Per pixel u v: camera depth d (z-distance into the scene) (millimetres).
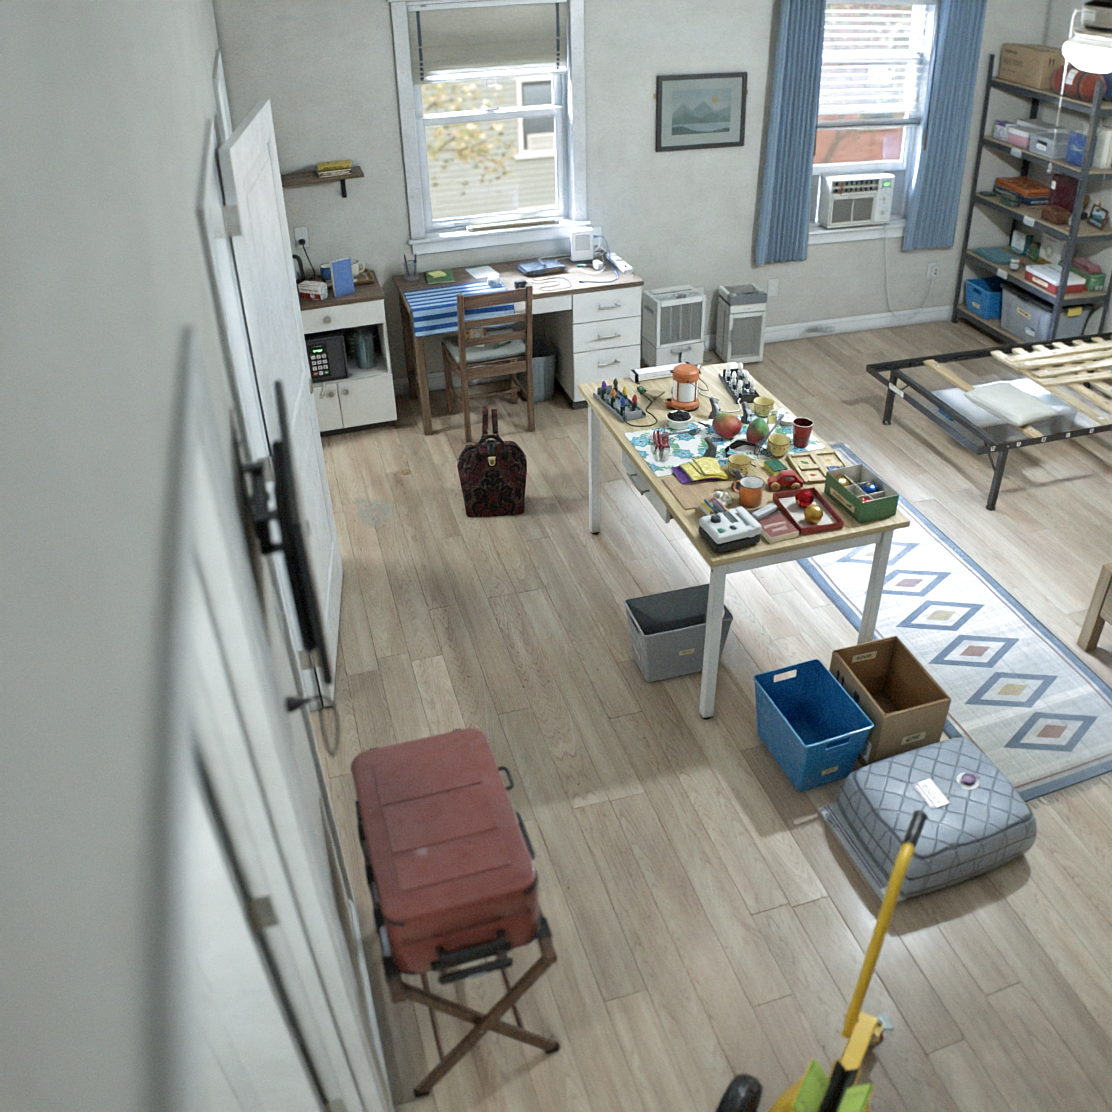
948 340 6497
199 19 2922
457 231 5569
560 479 5057
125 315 802
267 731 1520
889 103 5847
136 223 945
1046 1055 2422
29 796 365
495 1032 2585
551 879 3015
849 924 2828
